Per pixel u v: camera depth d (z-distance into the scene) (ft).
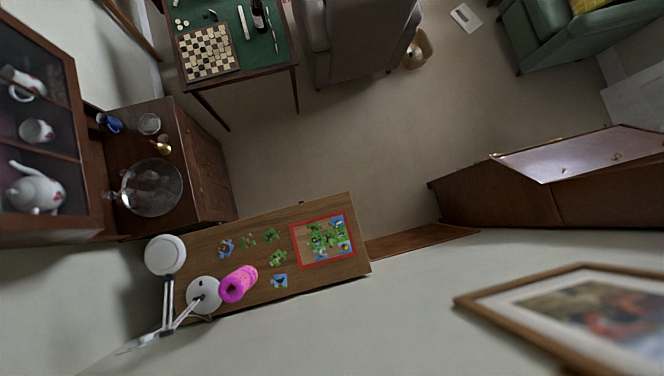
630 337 1.206
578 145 4.173
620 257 2.173
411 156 6.906
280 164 6.852
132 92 5.632
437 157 6.909
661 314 1.303
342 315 2.551
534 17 6.036
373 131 6.973
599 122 7.055
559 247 2.830
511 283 2.072
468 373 1.309
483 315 1.717
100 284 3.583
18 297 2.609
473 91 7.122
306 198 6.758
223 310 3.666
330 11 4.470
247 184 6.786
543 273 2.099
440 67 7.192
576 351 1.168
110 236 3.628
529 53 6.450
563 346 1.221
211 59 4.670
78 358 3.030
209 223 4.901
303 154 6.887
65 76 2.888
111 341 3.518
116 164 4.150
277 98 7.053
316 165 6.857
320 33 5.045
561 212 3.368
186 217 4.066
